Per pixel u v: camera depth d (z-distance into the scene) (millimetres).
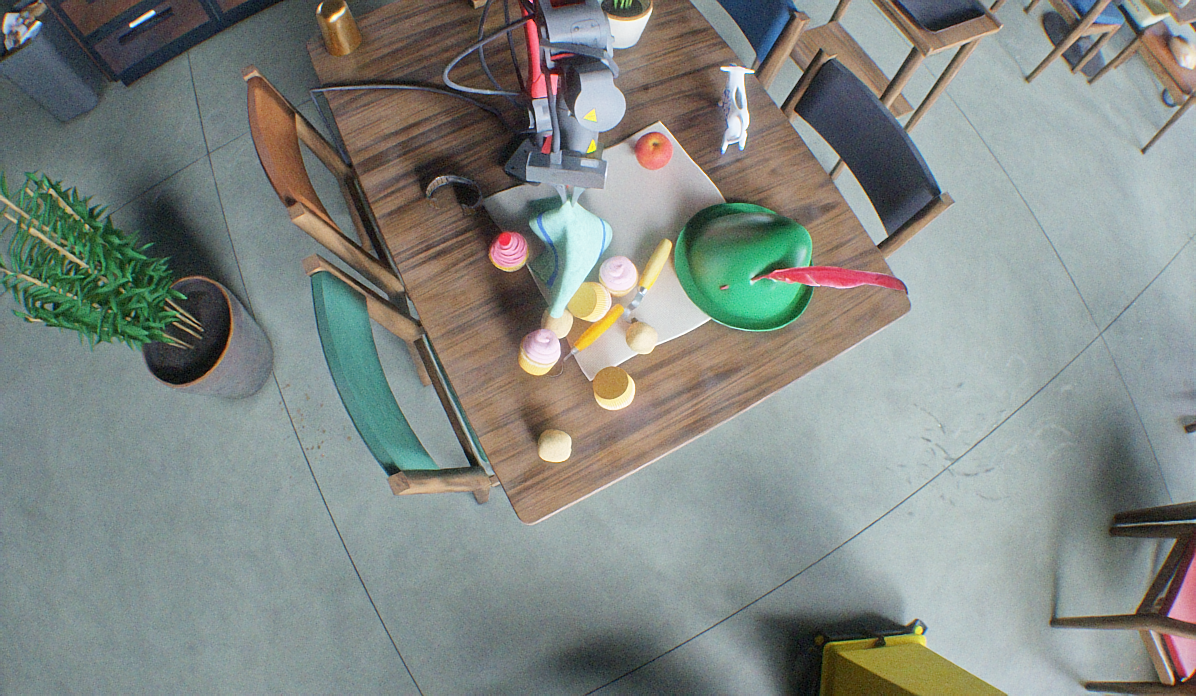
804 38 1832
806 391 1769
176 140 1892
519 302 1004
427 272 1009
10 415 1599
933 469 1727
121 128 1902
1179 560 1268
